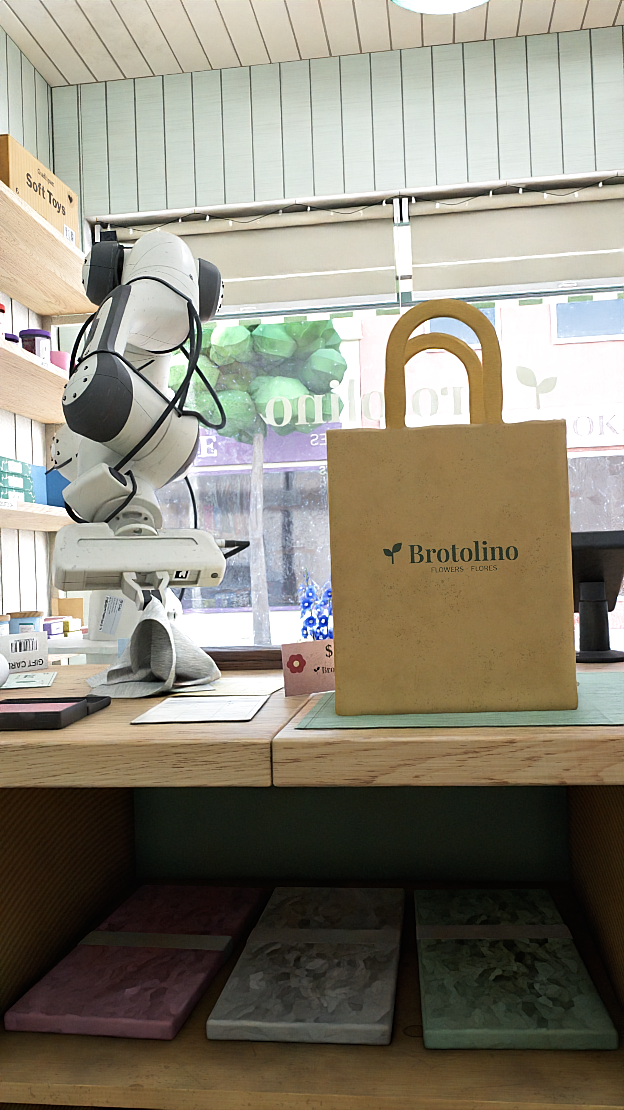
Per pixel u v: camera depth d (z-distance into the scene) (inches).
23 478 83.87
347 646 31.44
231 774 28.10
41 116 118.35
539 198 115.50
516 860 48.93
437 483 31.39
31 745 28.96
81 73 118.78
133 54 114.87
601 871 38.17
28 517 86.65
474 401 35.90
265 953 39.02
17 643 50.58
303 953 38.88
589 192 114.65
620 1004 34.90
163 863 51.45
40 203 88.28
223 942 40.30
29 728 31.01
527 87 113.60
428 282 118.62
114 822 48.60
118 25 108.70
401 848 49.74
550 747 26.88
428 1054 31.83
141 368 60.72
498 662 31.15
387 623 31.41
